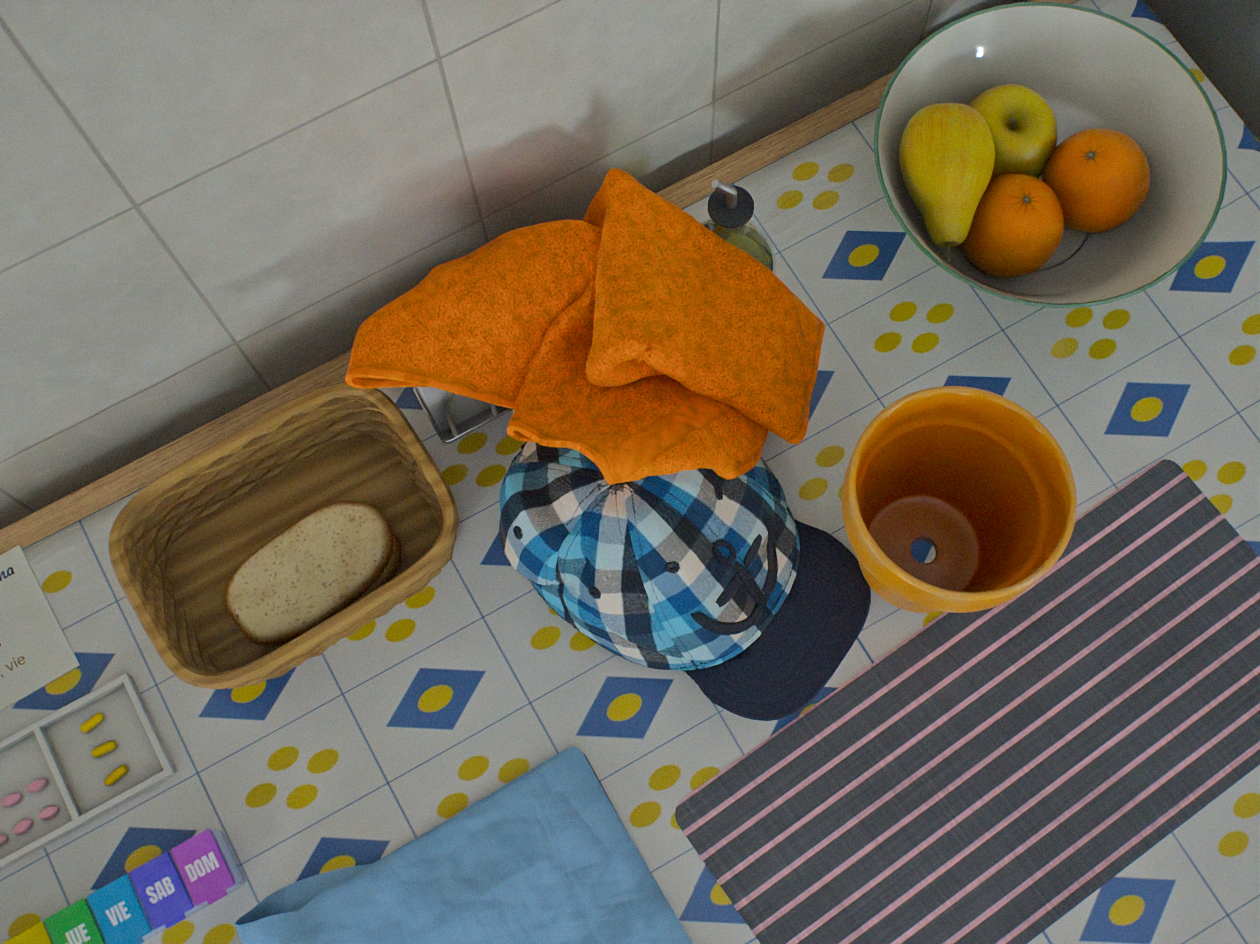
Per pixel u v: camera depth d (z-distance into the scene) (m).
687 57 0.999
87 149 0.764
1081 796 0.957
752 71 1.063
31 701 0.990
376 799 0.966
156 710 0.987
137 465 1.043
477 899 0.930
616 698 0.984
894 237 1.090
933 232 1.000
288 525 1.021
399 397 1.056
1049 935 0.932
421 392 0.964
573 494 0.903
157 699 0.989
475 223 1.046
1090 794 0.958
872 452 0.910
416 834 0.958
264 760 0.975
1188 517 1.016
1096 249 1.064
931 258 0.978
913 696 0.980
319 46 0.789
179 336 0.971
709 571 0.904
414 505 1.024
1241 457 1.031
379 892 0.934
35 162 0.752
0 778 0.970
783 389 0.956
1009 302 1.072
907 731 0.973
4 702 0.989
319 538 0.984
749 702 0.954
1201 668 0.983
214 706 0.987
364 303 1.063
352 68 0.820
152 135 0.781
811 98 1.151
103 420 1.014
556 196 1.073
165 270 0.896
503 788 0.957
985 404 0.898
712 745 0.973
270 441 0.999
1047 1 1.154
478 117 0.929
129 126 0.766
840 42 1.095
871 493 0.954
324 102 0.834
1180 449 1.033
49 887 0.951
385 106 0.867
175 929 0.941
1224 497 1.022
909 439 0.928
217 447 0.976
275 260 0.951
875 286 1.077
